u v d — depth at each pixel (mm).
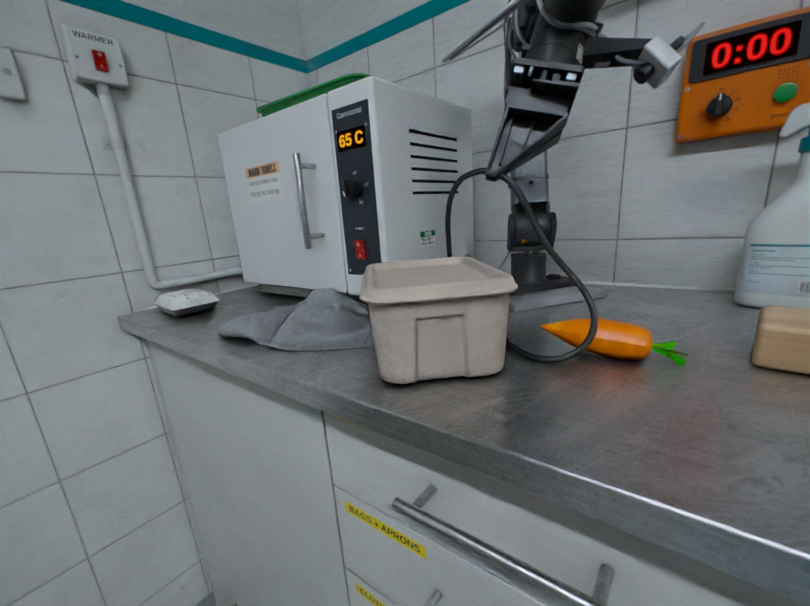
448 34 830
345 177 622
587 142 719
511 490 326
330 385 399
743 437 266
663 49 381
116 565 864
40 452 738
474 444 288
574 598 265
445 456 310
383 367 386
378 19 934
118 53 739
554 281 711
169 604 970
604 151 706
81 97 727
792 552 183
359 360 462
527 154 427
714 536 202
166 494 932
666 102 634
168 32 827
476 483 349
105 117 747
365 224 622
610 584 275
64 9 696
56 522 770
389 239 617
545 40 402
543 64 381
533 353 443
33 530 744
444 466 369
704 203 637
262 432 600
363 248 630
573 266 792
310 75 1107
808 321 353
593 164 722
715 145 611
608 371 382
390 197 607
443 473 372
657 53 383
